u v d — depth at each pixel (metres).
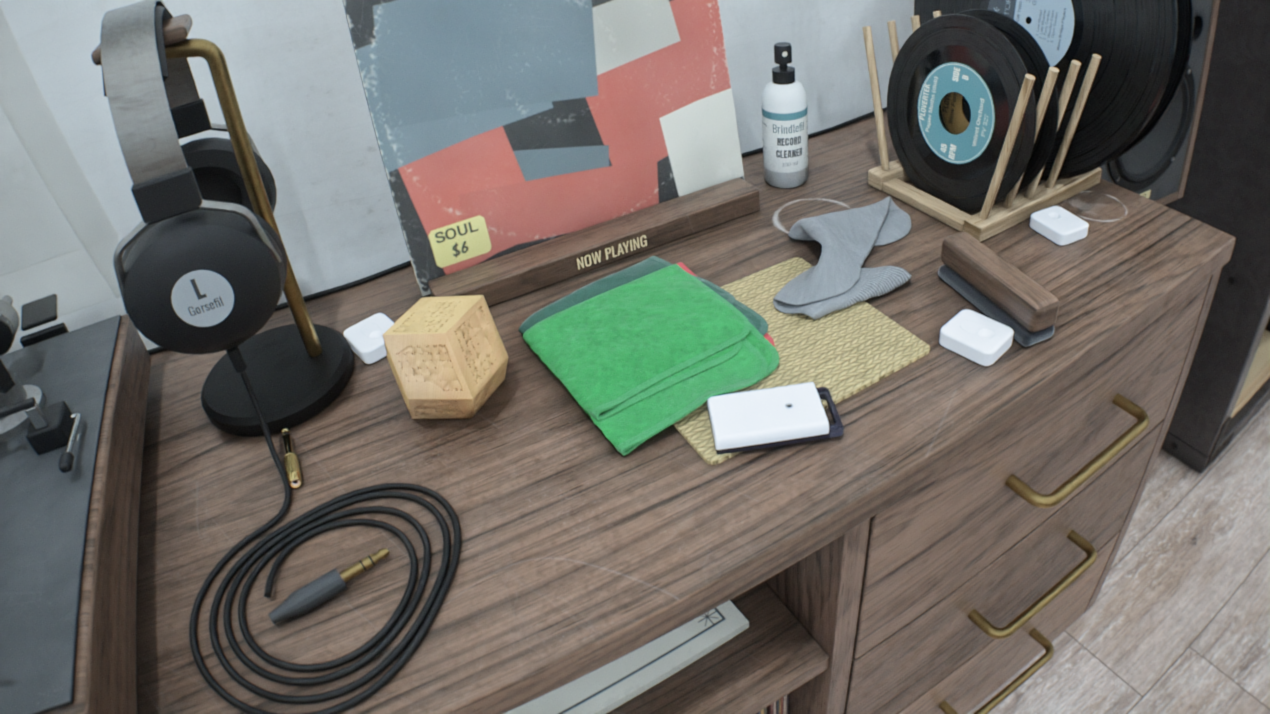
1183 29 0.567
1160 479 1.225
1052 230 0.620
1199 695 0.863
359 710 0.306
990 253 0.550
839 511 0.404
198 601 0.353
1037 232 0.640
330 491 0.433
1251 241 1.032
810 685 0.549
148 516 0.410
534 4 0.596
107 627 0.286
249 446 0.469
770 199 0.730
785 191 0.742
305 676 0.321
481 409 0.496
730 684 0.486
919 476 0.435
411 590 0.366
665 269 0.597
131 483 0.393
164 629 0.338
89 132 0.532
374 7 0.536
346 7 0.525
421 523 0.410
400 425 0.485
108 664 0.270
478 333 0.475
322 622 0.350
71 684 0.240
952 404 0.467
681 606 0.363
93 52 0.366
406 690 0.317
